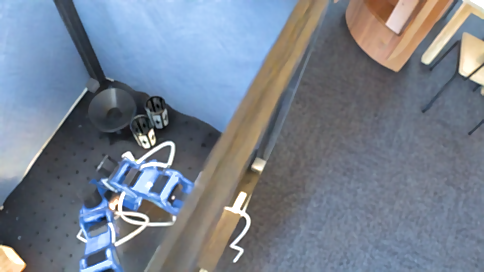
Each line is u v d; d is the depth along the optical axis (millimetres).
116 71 1285
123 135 1255
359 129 2298
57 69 1124
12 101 980
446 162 2220
